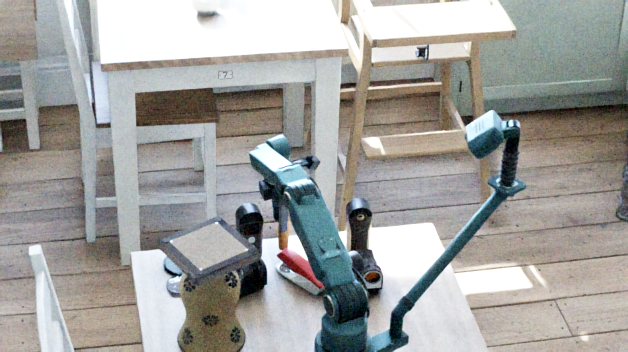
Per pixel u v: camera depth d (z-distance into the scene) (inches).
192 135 158.16
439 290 112.97
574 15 183.68
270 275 114.15
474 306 156.76
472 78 162.56
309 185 101.60
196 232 102.97
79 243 165.01
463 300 111.92
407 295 101.82
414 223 170.21
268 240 118.24
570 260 164.71
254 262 110.98
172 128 157.22
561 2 182.07
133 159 152.25
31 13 169.01
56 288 157.54
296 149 183.80
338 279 98.39
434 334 108.24
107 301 155.88
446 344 107.25
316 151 155.78
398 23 151.76
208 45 147.45
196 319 103.51
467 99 188.14
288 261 112.86
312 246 99.30
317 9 155.23
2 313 153.43
